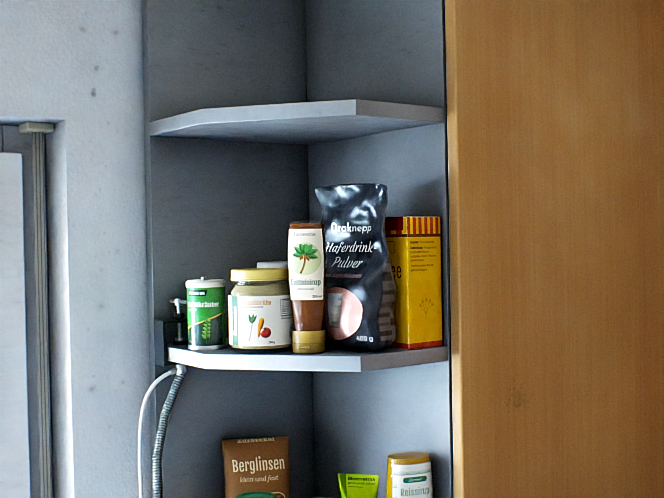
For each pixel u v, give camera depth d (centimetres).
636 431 128.7
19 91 109.6
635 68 129.0
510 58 113.5
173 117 111.8
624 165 127.3
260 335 105.4
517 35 114.3
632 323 128.2
